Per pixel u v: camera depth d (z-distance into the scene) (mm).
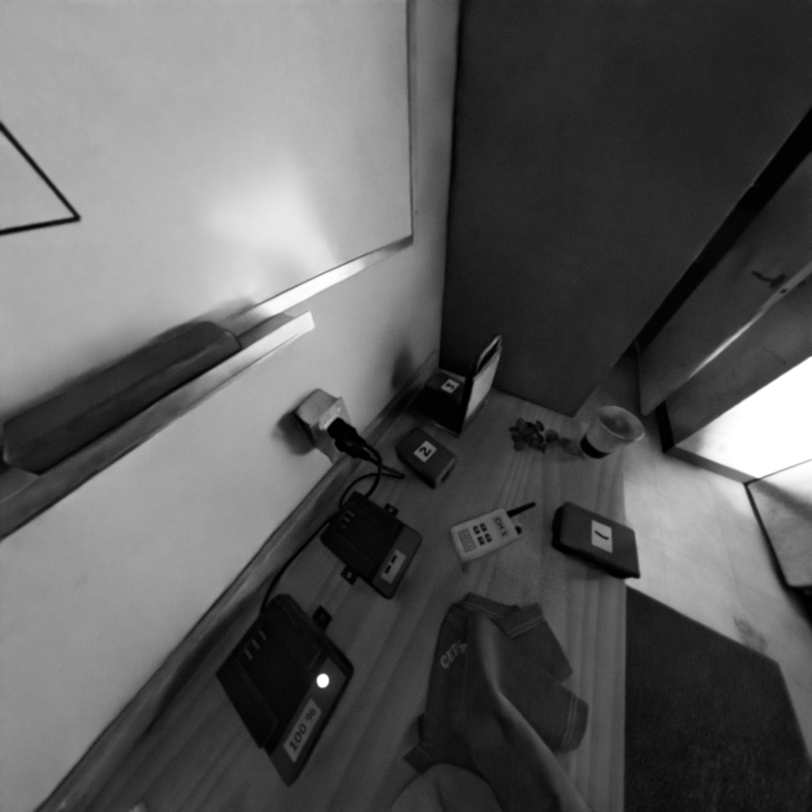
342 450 362
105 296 133
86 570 178
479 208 448
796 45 196
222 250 178
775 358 948
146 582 225
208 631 299
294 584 376
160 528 221
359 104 223
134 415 130
